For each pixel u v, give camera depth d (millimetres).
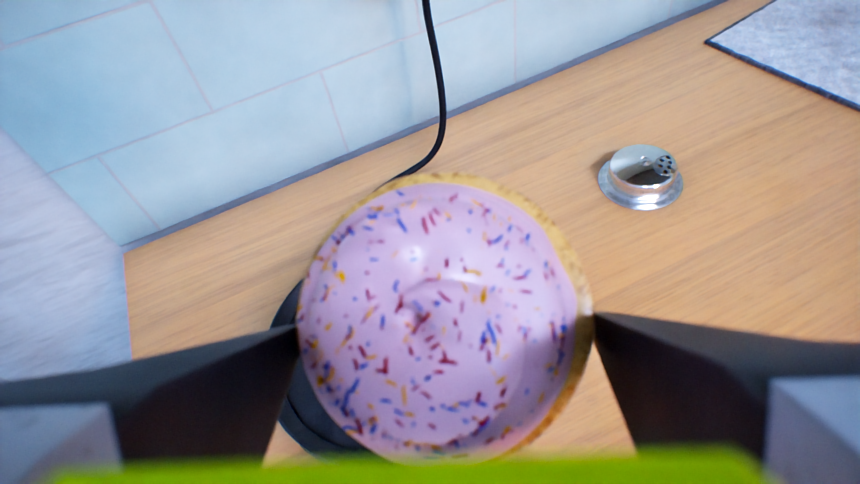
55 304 537
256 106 471
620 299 400
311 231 491
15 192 444
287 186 535
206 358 78
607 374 101
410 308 89
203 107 452
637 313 391
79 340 583
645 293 400
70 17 369
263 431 92
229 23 414
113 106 421
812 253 400
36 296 522
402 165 529
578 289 108
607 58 586
